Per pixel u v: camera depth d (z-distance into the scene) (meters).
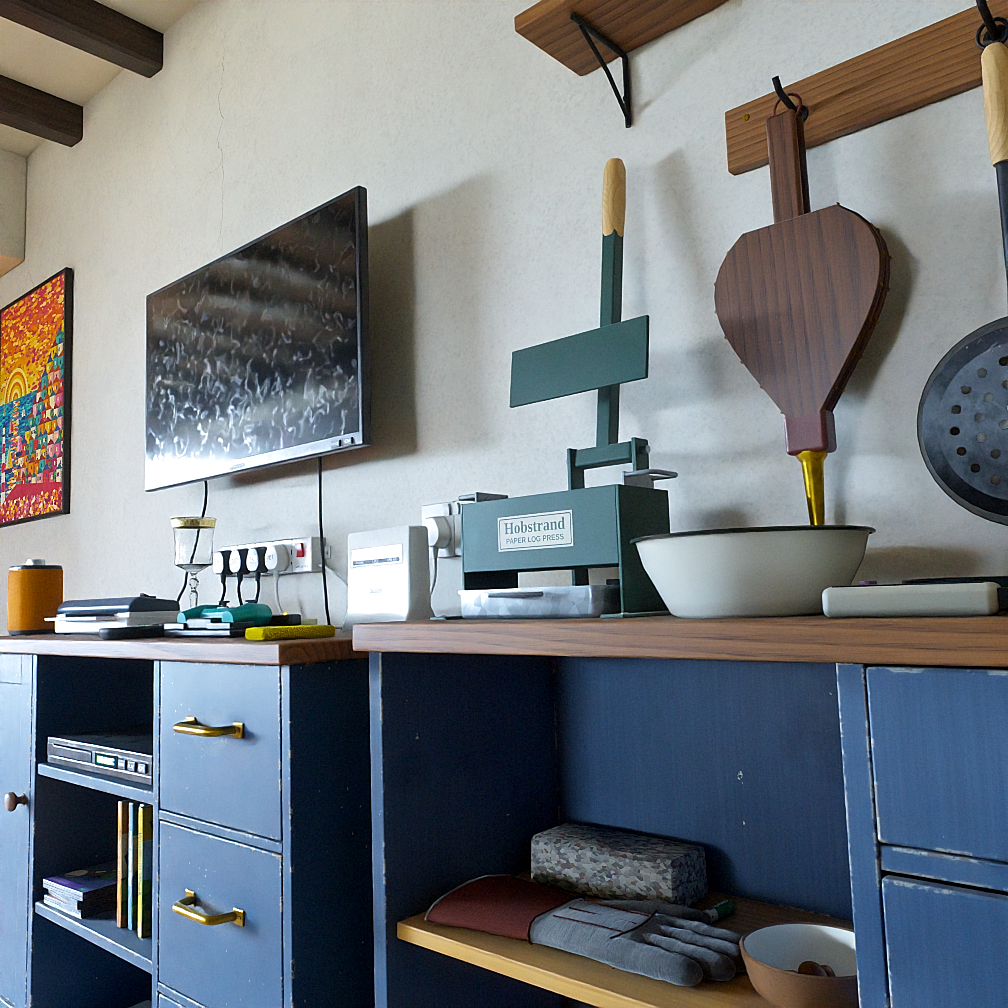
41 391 2.544
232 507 1.867
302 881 1.035
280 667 1.063
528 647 0.852
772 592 0.750
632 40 1.213
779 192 1.000
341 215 1.475
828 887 0.980
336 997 1.056
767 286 1.006
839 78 1.018
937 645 0.609
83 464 2.371
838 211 0.955
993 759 0.591
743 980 0.823
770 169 1.008
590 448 1.135
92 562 2.303
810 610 0.763
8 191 2.708
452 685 1.101
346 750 1.099
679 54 1.186
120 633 1.336
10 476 2.673
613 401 1.131
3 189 2.698
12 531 2.683
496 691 1.159
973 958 0.593
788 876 1.011
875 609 0.662
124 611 1.542
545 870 1.103
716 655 0.719
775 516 1.062
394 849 1.009
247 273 1.659
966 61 0.928
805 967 0.767
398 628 0.977
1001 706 0.590
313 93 1.748
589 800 1.199
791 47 1.080
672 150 1.186
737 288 1.030
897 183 0.987
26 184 2.754
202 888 1.150
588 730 1.206
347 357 1.444
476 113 1.439
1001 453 0.860
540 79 1.350
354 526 1.593
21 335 2.666
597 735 1.196
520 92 1.377
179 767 1.205
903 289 0.977
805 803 1.002
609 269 1.164
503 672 1.173
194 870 1.166
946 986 0.603
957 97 0.950
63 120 2.447
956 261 0.942
